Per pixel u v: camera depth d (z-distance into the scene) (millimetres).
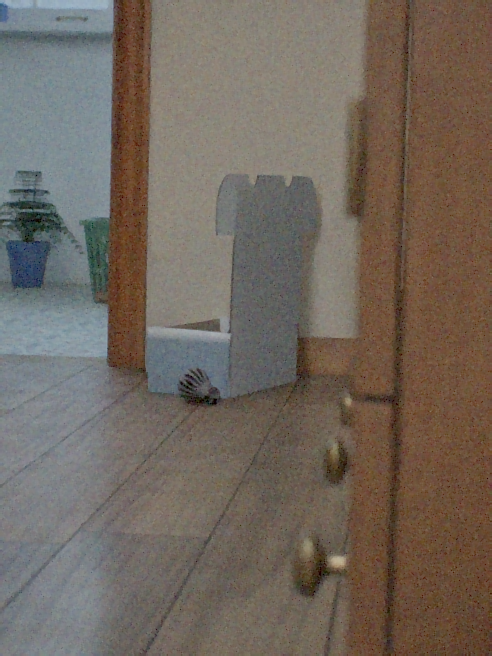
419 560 677
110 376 3094
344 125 3179
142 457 2194
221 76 3195
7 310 4577
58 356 3420
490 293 664
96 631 1342
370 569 681
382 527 679
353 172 663
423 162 662
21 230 5856
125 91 3199
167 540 1689
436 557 676
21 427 2431
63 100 5800
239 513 1837
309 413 2659
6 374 3084
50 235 5737
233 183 2770
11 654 1271
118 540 1683
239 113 3197
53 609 1407
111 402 2731
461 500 673
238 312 2826
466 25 656
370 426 675
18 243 5517
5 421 2487
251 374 2896
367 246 669
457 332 667
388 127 664
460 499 673
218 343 2811
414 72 659
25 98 5813
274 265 2958
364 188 667
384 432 675
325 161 3189
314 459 2213
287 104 3186
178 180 3221
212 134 3206
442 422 671
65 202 5832
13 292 5306
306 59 3175
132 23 3185
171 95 3208
